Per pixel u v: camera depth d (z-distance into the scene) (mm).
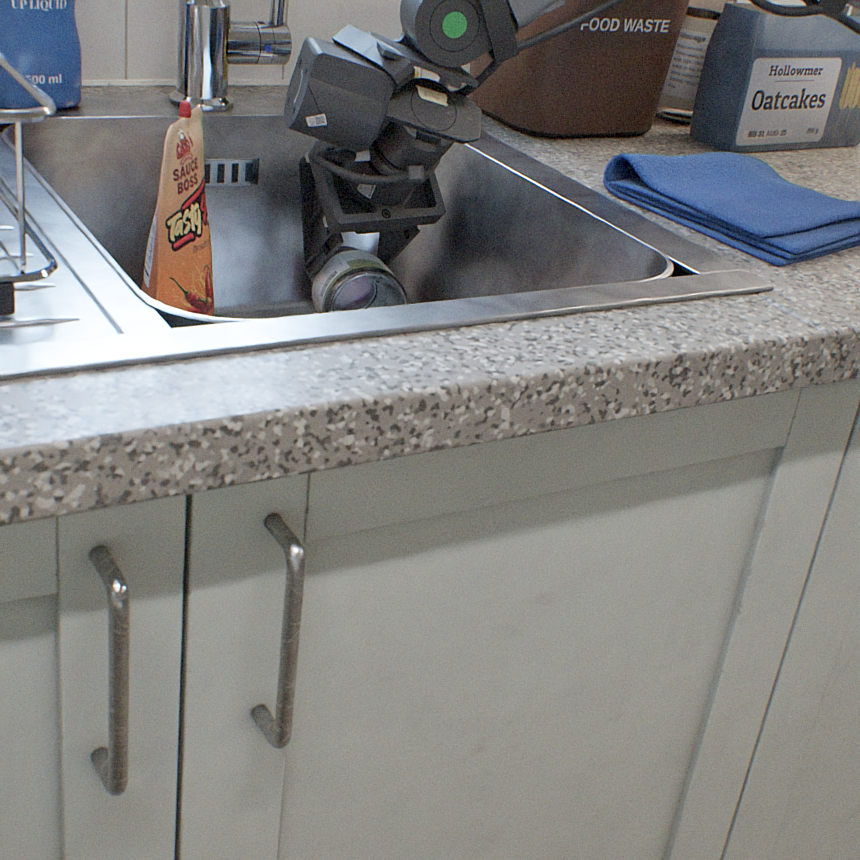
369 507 693
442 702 812
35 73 955
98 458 546
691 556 876
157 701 679
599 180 1009
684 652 926
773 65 1122
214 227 1068
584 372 674
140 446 554
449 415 639
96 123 981
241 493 644
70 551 608
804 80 1152
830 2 944
